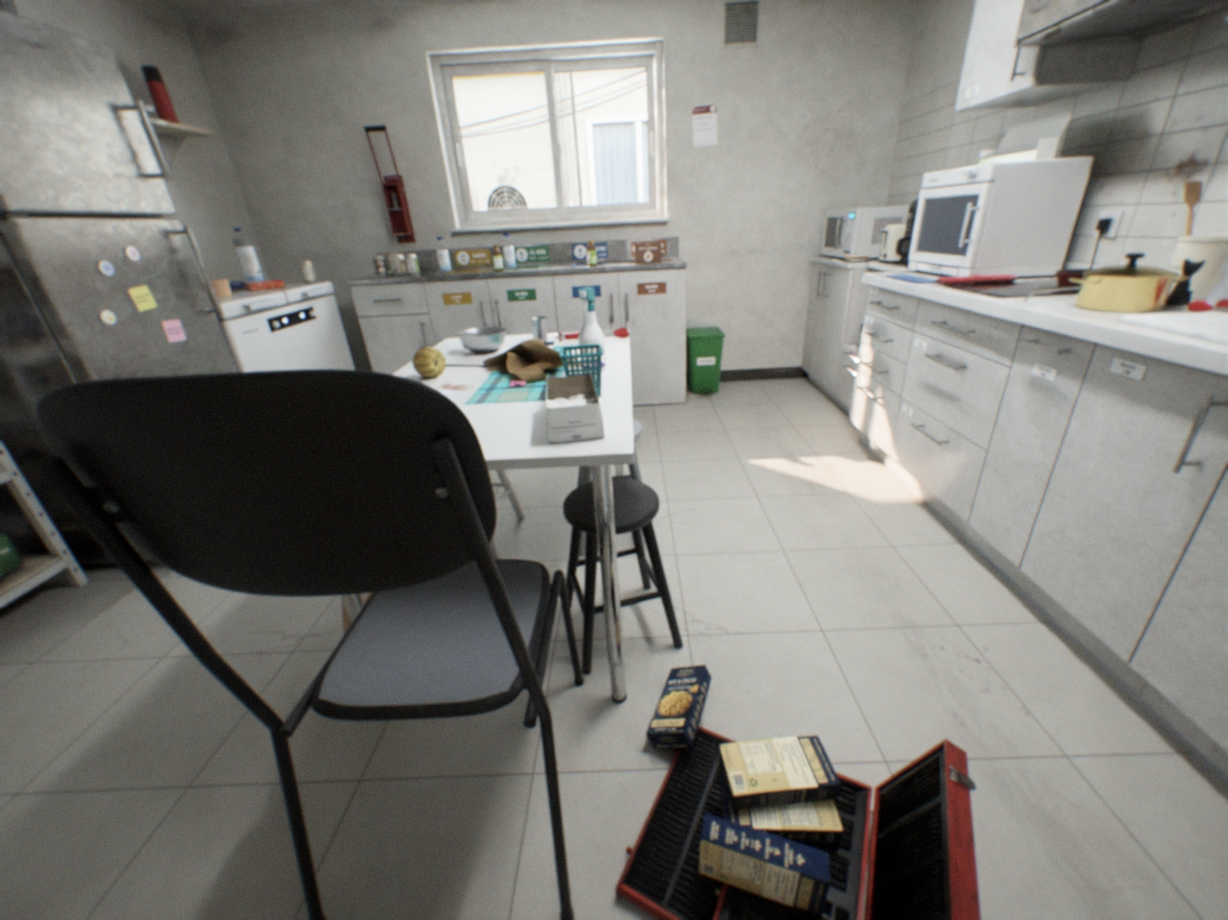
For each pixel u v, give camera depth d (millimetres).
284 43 2950
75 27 2323
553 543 1982
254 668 1480
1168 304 1344
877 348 2328
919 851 817
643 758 1172
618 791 1107
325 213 3324
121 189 1767
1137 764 1107
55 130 1572
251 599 1766
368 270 3473
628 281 3056
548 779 833
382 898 952
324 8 2879
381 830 1060
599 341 1436
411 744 1234
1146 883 917
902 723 1220
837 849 941
